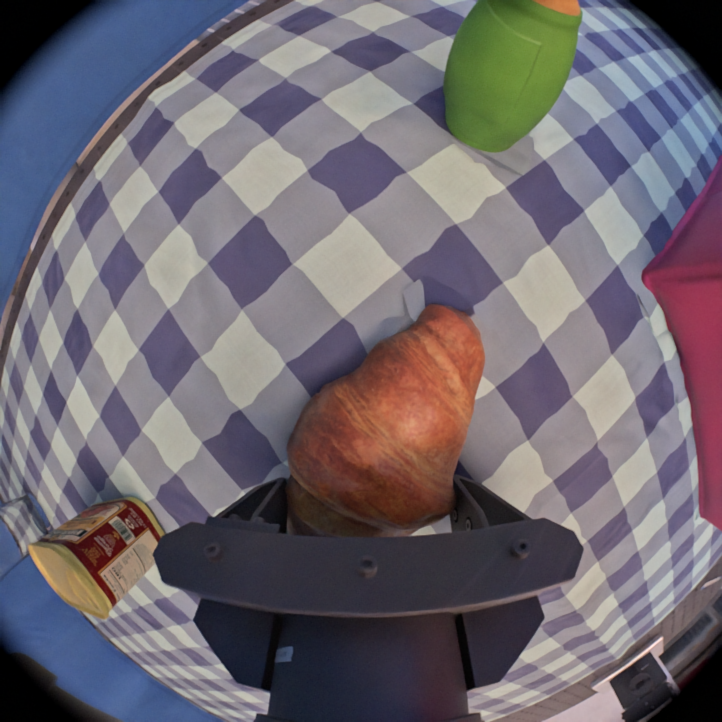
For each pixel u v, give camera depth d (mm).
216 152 131
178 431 155
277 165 131
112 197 139
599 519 142
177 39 105
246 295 141
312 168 130
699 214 91
